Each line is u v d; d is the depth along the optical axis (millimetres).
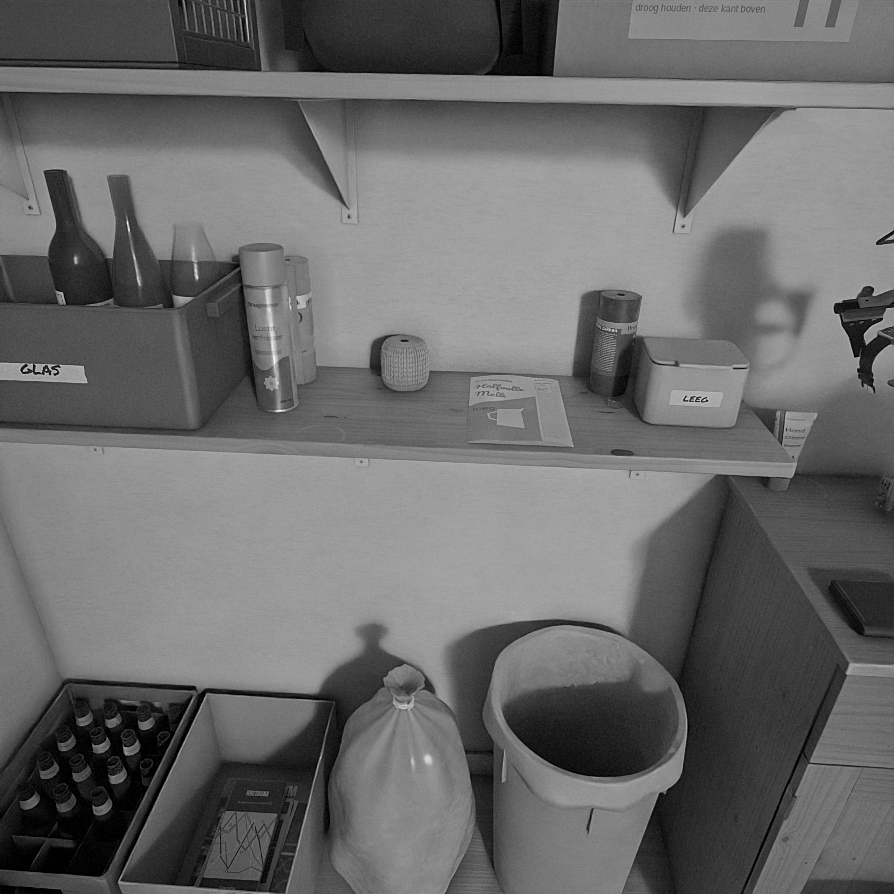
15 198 995
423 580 1301
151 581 1345
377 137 925
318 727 1484
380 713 1161
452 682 1431
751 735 1016
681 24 612
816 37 611
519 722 1342
